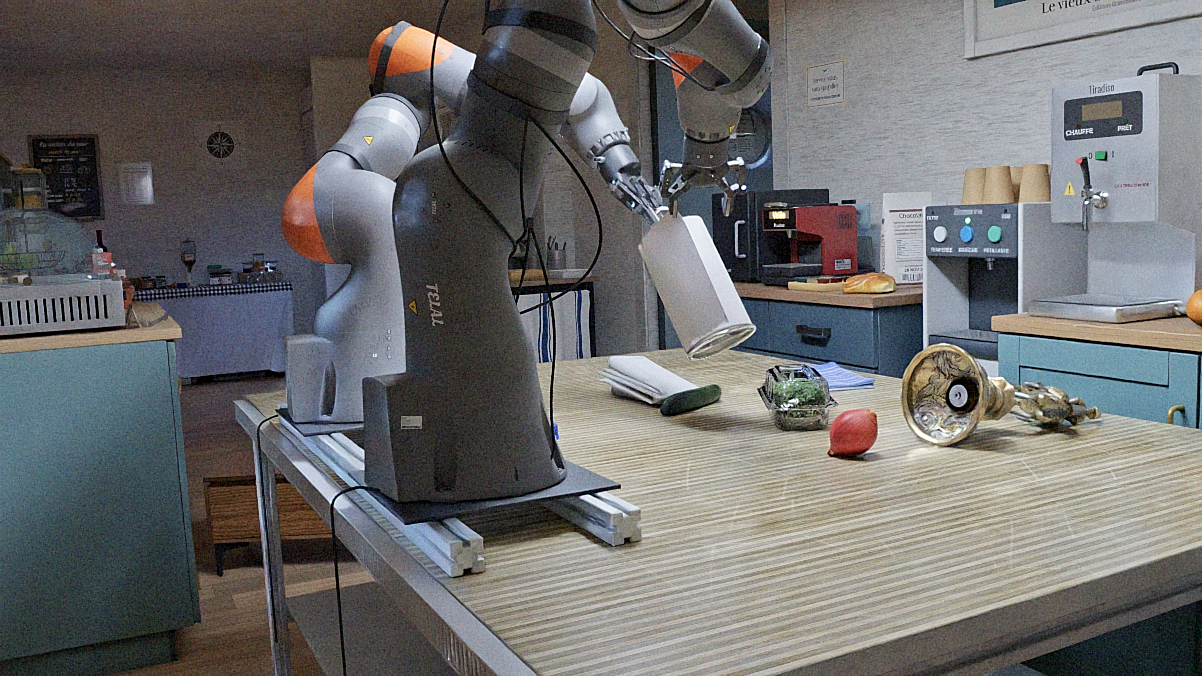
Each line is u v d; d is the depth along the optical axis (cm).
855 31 341.3
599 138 196.2
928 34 311.9
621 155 195.8
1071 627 106.1
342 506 146.1
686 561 116.2
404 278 128.6
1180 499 130.3
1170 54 241.7
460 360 128.8
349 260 185.5
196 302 774.1
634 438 181.8
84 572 260.7
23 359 250.5
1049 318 221.6
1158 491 134.4
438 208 123.9
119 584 264.6
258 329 796.3
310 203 182.1
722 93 156.7
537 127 130.7
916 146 321.1
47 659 261.0
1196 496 131.2
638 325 495.4
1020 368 225.4
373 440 132.7
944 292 271.8
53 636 258.5
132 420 262.9
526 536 127.9
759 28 496.0
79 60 744.2
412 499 127.7
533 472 130.9
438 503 127.3
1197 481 138.1
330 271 800.6
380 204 181.6
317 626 236.1
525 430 131.7
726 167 173.7
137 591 266.7
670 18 139.5
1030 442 165.5
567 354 481.5
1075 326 210.2
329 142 791.7
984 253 249.4
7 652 254.0
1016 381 226.0
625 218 500.2
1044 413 165.7
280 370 803.2
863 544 119.2
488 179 126.5
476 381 129.2
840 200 356.3
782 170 382.5
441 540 115.5
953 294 273.3
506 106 127.7
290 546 373.8
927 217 265.5
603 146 196.2
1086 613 105.8
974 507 131.6
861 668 90.9
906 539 120.2
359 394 182.2
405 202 125.8
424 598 108.7
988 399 162.6
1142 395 198.6
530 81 125.6
